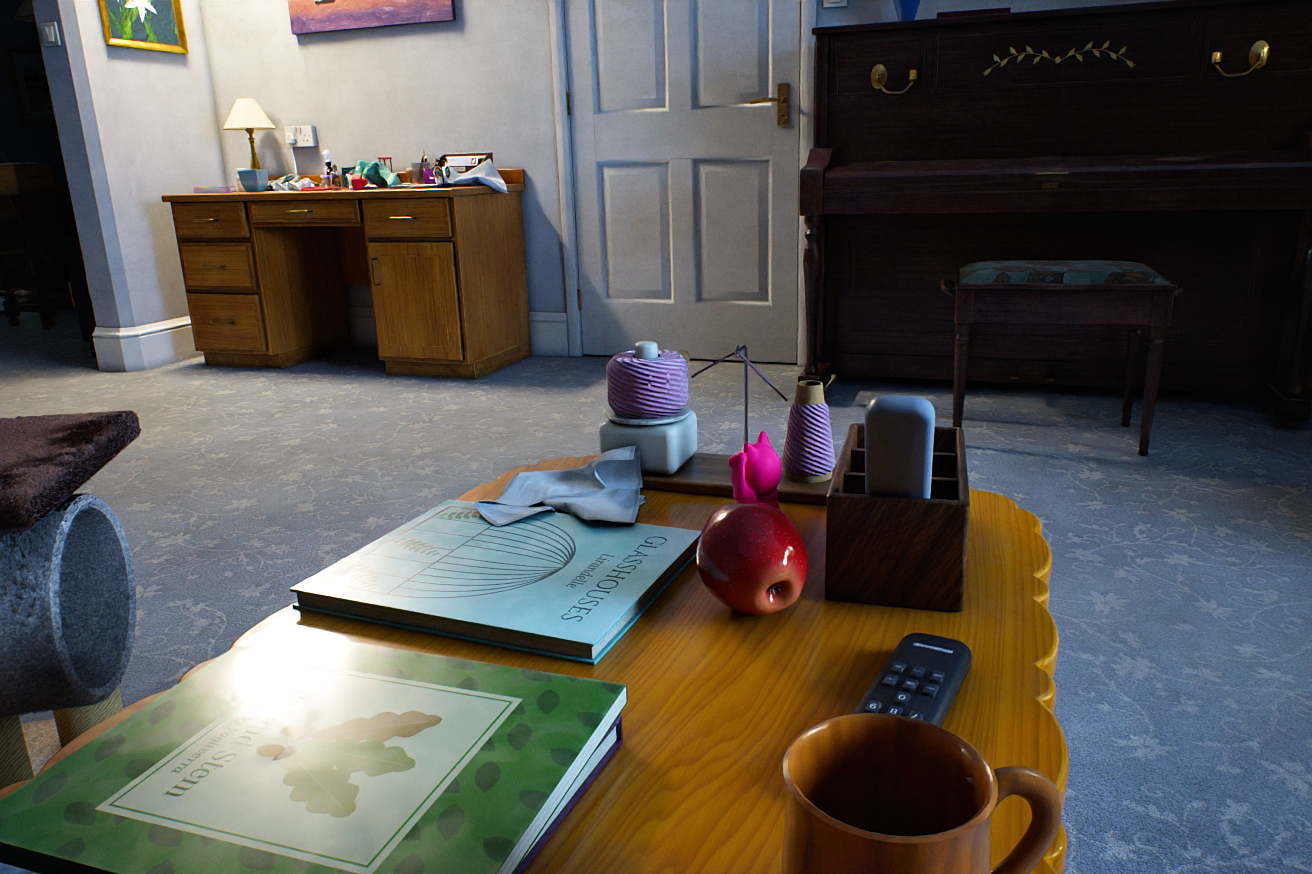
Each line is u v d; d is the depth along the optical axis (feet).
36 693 3.530
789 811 1.215
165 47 13.736
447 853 1.389
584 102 12.718
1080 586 6.085
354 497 8.156
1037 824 1.274
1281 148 9.263
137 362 13.680
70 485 3.701
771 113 11.945
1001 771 1.244
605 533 2.683
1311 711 4.681
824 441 3.055
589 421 10.301
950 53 10.007
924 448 2.127
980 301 8.577
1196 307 9.918
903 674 1.906
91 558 4.131
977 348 10.771
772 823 1.576
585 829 1.576
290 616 2.361
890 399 2.085
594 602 2.266
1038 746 1.756
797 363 12.716
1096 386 11.107
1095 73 9.615
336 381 12.628
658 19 12.119
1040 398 10.656
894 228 10.700
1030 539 2.683
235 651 1.993
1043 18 9.567
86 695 3.623
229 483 8.627
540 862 1.505
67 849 1.422
